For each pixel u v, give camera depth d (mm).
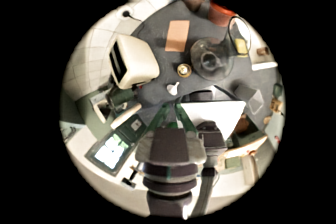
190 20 98
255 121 779
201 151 52
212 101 347
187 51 208
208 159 223
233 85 783
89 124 284
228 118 333
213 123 368
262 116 582
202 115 396
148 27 152
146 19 110
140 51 164
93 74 223
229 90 866
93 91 373
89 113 309
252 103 520
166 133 53
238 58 127
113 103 272
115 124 271
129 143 1565
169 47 214
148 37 196
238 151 477
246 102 525
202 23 93
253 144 317
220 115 347
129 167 1137
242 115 860
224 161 708
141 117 2255
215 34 110
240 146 467
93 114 356
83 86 182
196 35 147
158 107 1669
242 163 1089
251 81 530
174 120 1739
